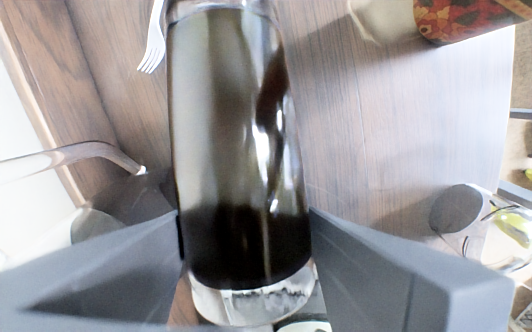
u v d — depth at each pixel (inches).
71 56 6.80
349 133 7.19
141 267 2.11
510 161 36.01
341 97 6.79
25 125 6.03
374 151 7.28
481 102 6.01
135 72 7.43
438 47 5.68
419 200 7.69
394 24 5.68
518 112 16.28
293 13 6.03
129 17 6.67
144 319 2.08
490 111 6.05
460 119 6.34
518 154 35.20
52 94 5.97
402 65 6.08
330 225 2.99
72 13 6.83
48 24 5.97
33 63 5.43
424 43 5.72
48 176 6.57
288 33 6.28
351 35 6.01
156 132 8.26
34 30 5.50
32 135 6.22
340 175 7.81
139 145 8.61
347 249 2.46
